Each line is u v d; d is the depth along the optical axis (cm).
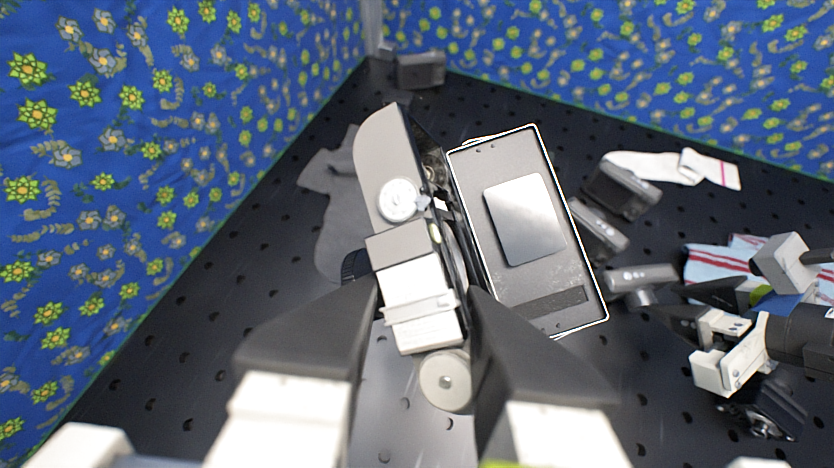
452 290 10.7
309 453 5.9
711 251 41.9
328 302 9.5
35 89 21.8
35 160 23.1
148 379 33.7
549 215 17.3
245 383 6.5
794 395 35.7
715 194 50.4
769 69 44.3
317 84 52.7
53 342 28.5
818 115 46.3
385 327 37.7
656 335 38.6
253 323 37.2
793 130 49.2
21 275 24.6
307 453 5.9
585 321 17.2
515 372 7.3
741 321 26.1
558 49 52.8
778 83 45.1
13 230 23.2
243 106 39.8
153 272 35.9
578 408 7.1
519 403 7.0
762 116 49.3
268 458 5.7
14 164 22.1
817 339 22.3
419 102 58.1
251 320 37.4
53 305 27.5
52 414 30.5
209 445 31.1
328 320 8.5
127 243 31.9
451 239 16.2
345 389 6.7
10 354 25.6
